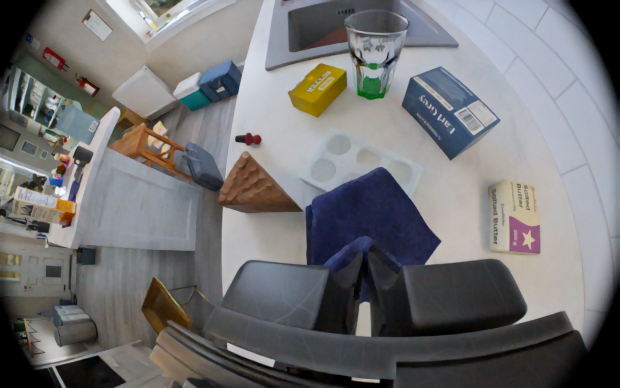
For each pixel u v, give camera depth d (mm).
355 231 205
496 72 242
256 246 253
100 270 1609
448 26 312
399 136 253
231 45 1451
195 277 1235
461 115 175
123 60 1202
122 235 738
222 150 1547
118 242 705
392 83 286
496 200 174
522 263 151
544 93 153
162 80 1635
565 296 105
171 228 1120
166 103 1863
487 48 245
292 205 208
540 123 180
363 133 268
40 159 1536
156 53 1290
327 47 347
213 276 1204
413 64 291
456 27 306
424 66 284
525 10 112
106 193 678
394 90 280
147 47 1179
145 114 1941
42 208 354
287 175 276
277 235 251
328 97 280
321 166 267
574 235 124
